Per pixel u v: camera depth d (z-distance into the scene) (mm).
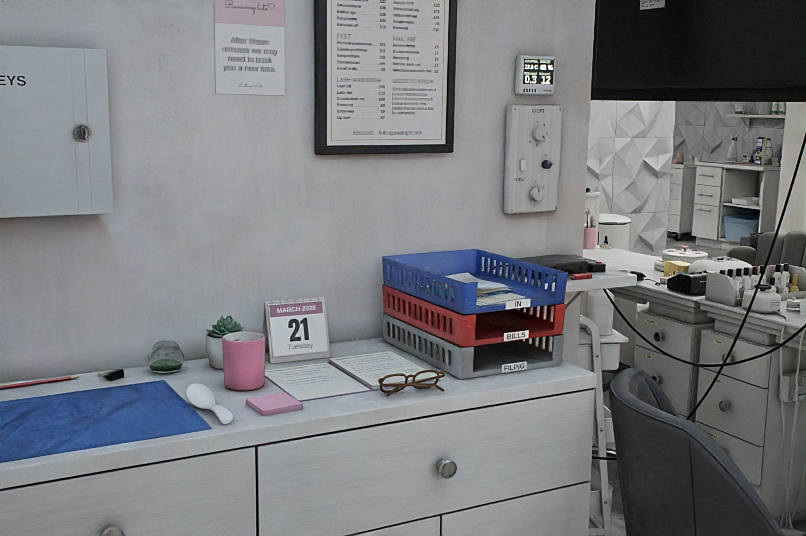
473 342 1842
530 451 1856
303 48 1987
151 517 1505
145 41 1833
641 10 2460
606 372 3538
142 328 1922
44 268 1813
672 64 2376
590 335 2929
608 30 2577
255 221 1999
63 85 1700
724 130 9844
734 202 9198
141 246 1894
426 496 1754
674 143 10459
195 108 1900
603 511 2970
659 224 6841
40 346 1833
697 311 3371
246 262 2004
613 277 2186
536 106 2261
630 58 2508
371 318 2172
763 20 2124
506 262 2114
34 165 1699
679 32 2348
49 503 1426
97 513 1463
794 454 3215
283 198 2021
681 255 3809
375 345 2094
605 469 2945
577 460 1919
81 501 1448
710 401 3303
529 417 1841
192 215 1932
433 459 1748
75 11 1765
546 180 2310
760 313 3106
